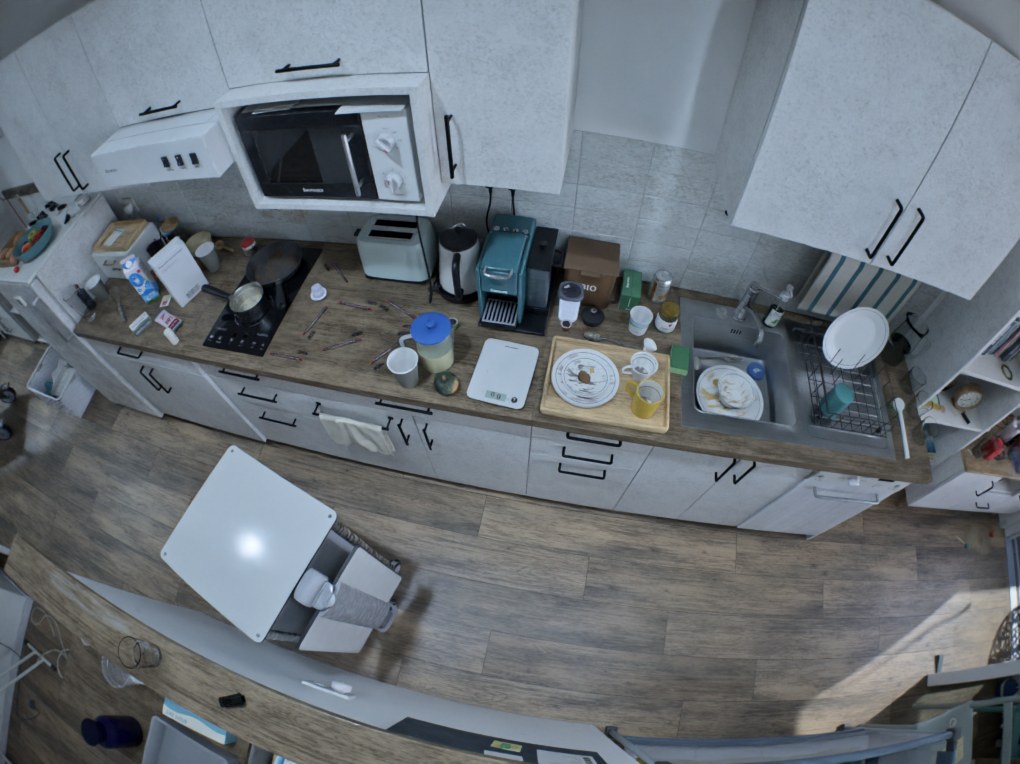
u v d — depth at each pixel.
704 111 1.058
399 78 0.812
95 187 1.185
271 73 0.839
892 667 1.586
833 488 1.444
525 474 1.832
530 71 0.787
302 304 1.593
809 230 0.931
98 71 0.791
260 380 1.610
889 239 0.868
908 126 0.634
